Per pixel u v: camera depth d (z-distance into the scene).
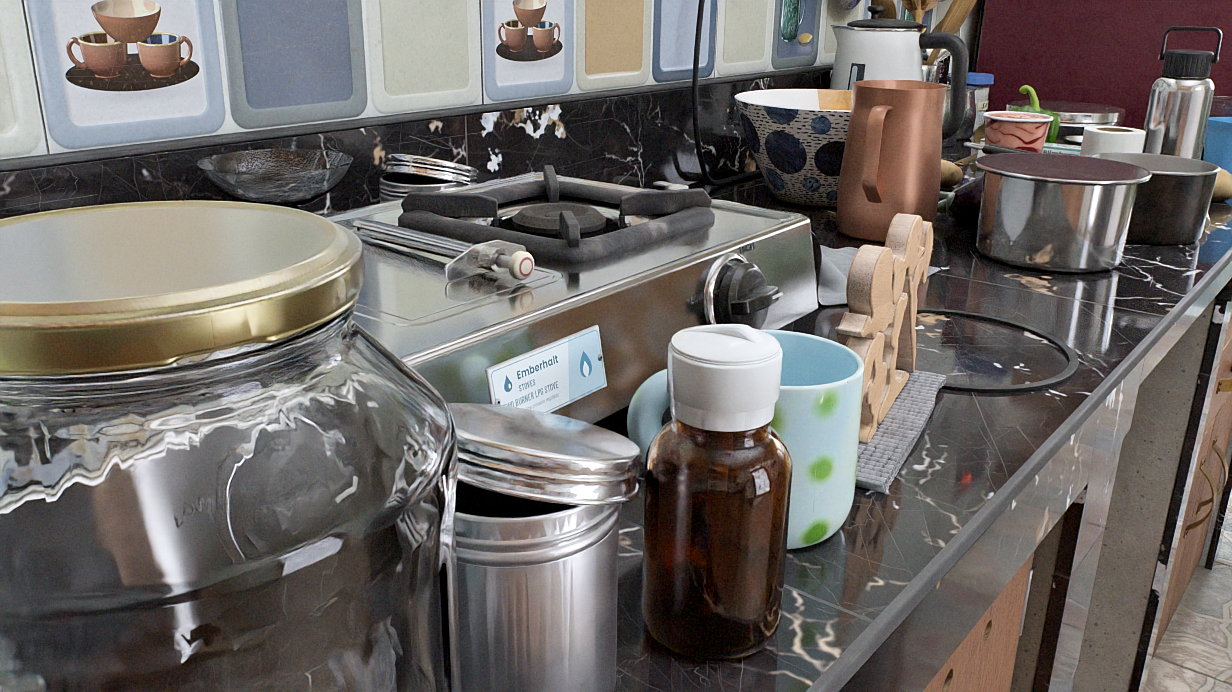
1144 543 1.362
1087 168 1.062
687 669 0.440
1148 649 1.398
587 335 0.593
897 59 1.520
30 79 0.755
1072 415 0.705
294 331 0.235
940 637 0.546
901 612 0.487
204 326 0.218
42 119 0.770
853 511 0.573
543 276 0.641
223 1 0.858
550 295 0.605
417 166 0.921
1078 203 1.017
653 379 0.533
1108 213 1.024
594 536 0.376
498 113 1.116
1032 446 0.657
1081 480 0.751
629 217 0.806
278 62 0.912
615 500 0.377
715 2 1.415
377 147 0.998
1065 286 1.004
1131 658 1.413
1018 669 0.875
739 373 0.403
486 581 0.366
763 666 0.442
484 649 0.376
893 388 0.687
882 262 0.585
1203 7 1.859
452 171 0.928
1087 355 0.819
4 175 0.742
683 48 1.382
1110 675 1.438
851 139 1.152
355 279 0.258
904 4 1.768
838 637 0.463
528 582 0.367
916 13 1.759
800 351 0.572
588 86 1.245
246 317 0.224
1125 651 1.416
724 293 0.691
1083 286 1.006
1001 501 0.590
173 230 0.275
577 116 1.219
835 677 0.438
